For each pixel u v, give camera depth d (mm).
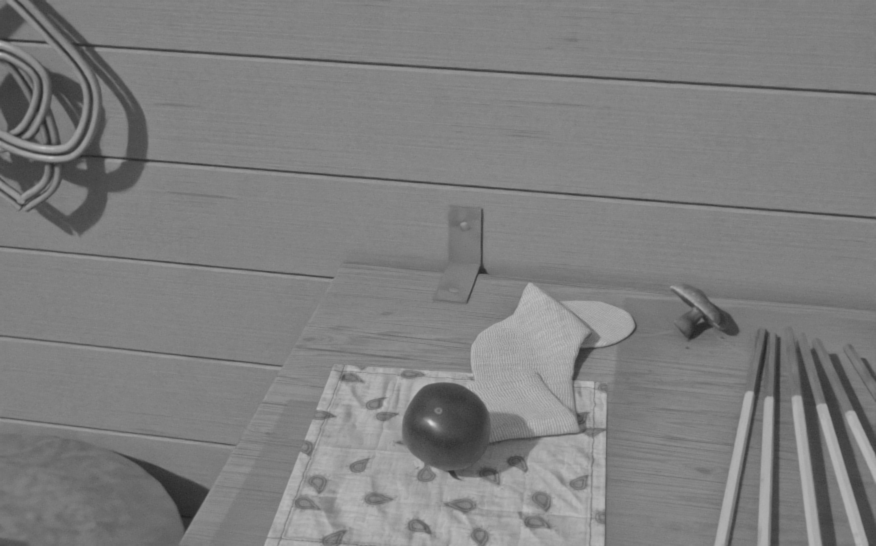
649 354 993
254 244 1170
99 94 1087
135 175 1159
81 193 1182
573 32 1005
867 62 969
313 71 1069
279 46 1064
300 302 1193
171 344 1251
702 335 1019
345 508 823
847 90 983
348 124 1087
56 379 1306
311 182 1124
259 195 1142
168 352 1257
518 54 1024
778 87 994
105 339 1266
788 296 1083
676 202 1066
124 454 1340
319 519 814
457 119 1064
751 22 972
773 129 1011
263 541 797
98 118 1096
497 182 1086
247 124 1108
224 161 1132
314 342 1012
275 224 1154
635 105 1025
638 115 1029
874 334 1019
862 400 935
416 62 1045
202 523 813
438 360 987
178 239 1185
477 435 823
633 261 1097
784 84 991
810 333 1021
